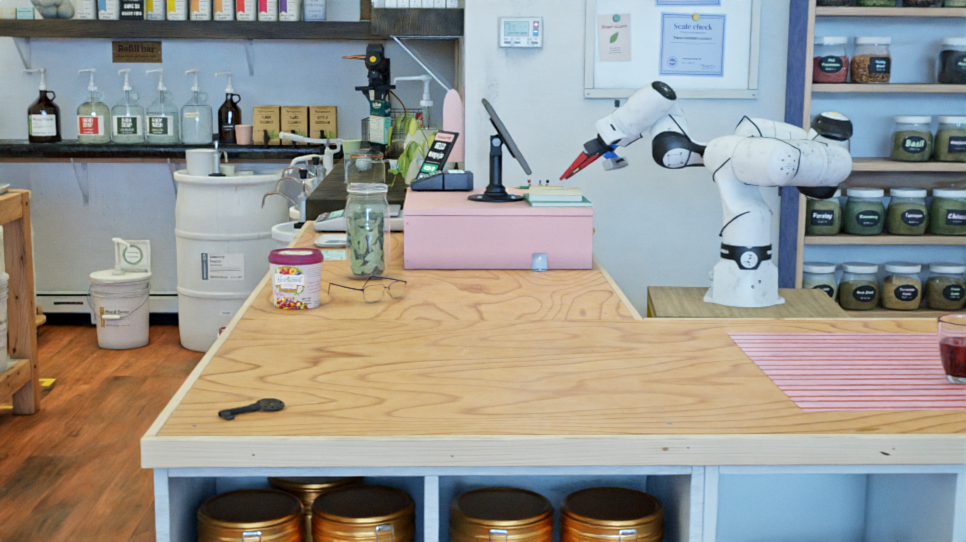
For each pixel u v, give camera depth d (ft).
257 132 22.134
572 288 9.665
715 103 13.902
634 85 13.800
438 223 10.382
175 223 23.500
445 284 9.791
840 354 7.616
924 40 13.867
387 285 9.734
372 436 5.961
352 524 6.254
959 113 14.012
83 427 17.358
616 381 6.974
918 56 13.893
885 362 7.429
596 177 13.991
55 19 21.868
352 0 22.946
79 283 23.623
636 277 14.192
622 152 13.956
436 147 13.022
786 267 13.797
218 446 5.909
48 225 23.426
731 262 9.957
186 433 5.985
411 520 6.440
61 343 22.227
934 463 6.043
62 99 23.059
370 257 9.916
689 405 6.515
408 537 6.419
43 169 23.255
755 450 6.001
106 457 16.102
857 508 7.442
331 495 6.596
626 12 13.669
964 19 13.844
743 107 13.920
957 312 13.561
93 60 22.964
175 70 23.043
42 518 14.014
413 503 6.533
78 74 21.944
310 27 22.035
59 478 15.310
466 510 6.396
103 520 13.968
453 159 13.971
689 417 6.302
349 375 7.061
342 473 6.001
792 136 10.756
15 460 15.961
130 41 22.880
